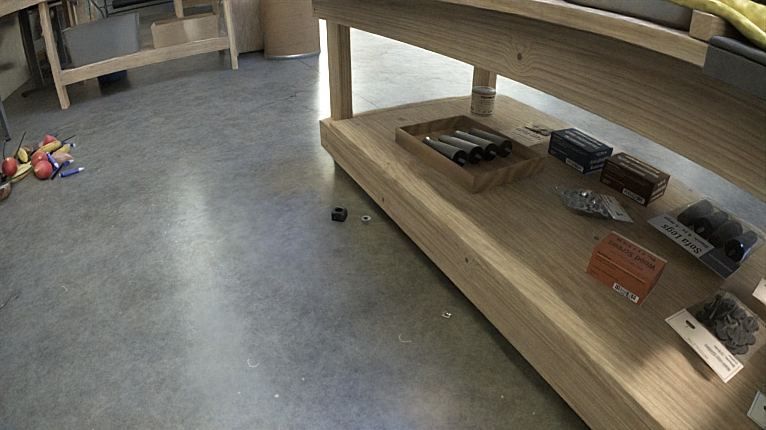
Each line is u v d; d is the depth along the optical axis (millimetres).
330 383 648
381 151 994
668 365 455
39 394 583
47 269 874
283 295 820
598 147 887
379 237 979
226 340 720
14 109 2279
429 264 895
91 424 552
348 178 1222
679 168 1300
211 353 694
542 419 576
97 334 715
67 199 1165
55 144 1397
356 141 1047
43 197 1184
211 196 1152
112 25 2033
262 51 2948
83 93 2353
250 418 590
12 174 1259
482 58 534
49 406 566
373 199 1016
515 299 606
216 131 1578
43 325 721
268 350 704
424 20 627
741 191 1166
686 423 381
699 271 603
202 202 1125
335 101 1186
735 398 392
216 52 3059
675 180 881
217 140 1499
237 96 1969
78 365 648
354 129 1115
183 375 651
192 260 912
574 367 514
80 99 2227
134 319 754
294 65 2484
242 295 819
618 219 711
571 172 905
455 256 736
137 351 688
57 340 692
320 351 704
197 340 718
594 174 898
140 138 1566
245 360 684
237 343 715
